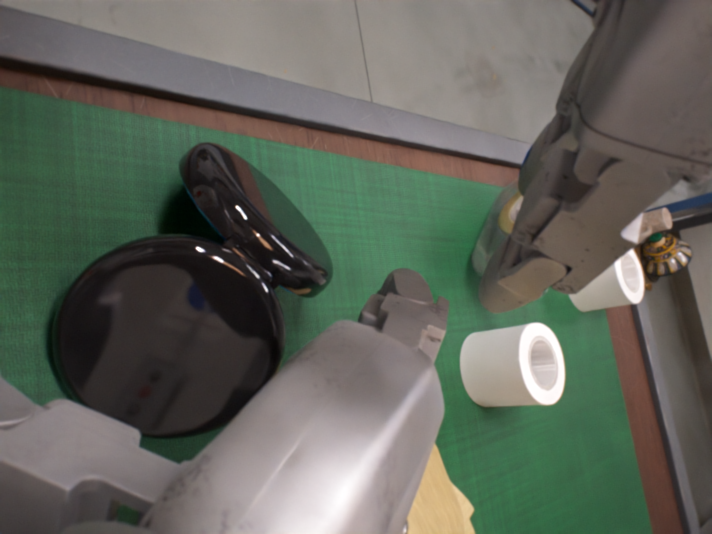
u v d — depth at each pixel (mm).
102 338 220
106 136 268
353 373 126
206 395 239
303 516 97
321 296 335
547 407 471
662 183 125
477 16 2347
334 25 1733
